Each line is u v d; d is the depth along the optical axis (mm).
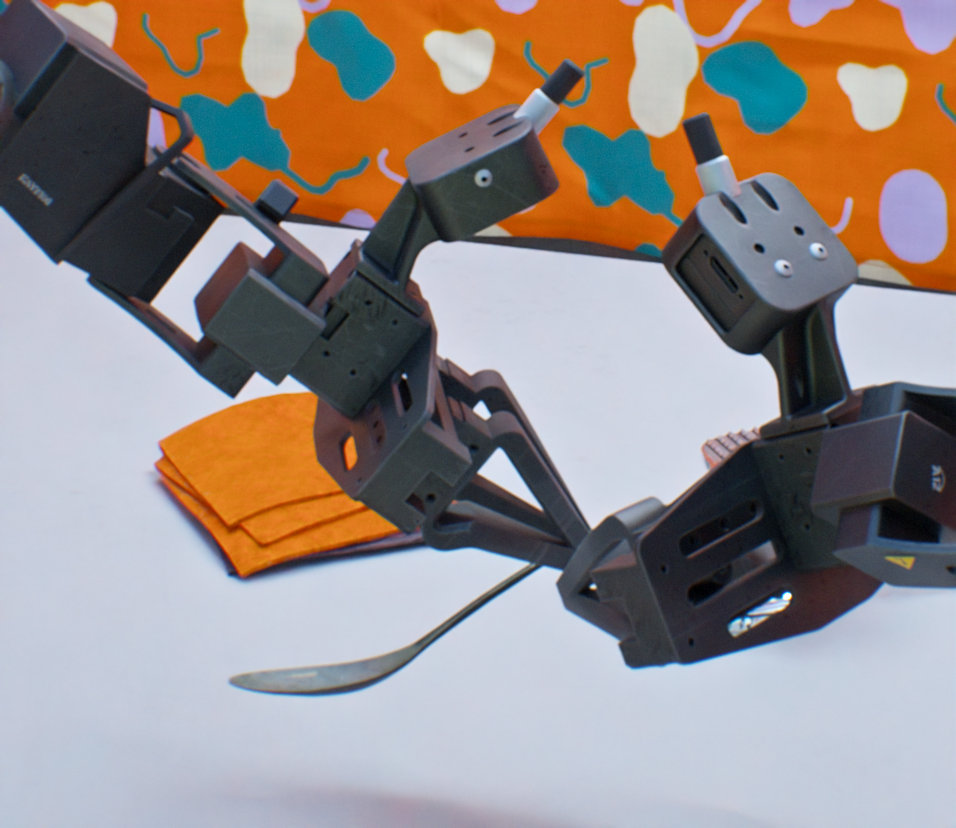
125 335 1411
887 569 743
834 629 1084
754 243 770
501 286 1489
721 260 767
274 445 1210
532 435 933
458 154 876
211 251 1545
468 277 1504
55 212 819
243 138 1609
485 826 933
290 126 1596
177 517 1188
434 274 1508
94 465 1243
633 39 1506
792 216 786
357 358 887
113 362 1372
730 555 773
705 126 780
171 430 1285
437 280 1498
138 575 1129
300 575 1132
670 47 1493
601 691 1033
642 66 1507
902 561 734
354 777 966
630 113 1522
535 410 1314
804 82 1483
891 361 1379
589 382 1350
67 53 789
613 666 1053
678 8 1483
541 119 883
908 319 1439
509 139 865
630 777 968
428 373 856
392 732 1000
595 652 1065
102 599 1106
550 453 1262
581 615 857
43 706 1014
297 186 1608
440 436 840
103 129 813
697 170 782
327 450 894
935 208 1472
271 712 1014
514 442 886
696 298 777
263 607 1102
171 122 1618
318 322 861
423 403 840
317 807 945
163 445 1223
